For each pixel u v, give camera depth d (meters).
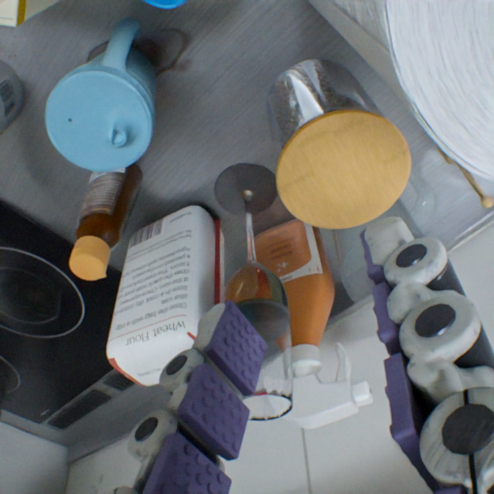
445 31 0.098
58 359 0.686
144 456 0.091
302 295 0.417
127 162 0.312
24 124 0.394
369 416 0.448
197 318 0.353
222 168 0.448
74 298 0.576
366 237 0.111
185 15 0.335
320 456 0.467
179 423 0.100
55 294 0.569
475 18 0.094
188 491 0.084
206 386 0.106
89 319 0.610
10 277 0.542
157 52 0.356
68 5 0.318
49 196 0.459
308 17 0.340
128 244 0.516
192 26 0.342
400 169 0.304
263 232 0.506
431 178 0.465
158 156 0.433
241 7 0.332
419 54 0.103
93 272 0.347
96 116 0.283
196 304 0.364
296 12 0.337
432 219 0.505
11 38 0.331
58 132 0.289
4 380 0.702
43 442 0.947
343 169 0.303
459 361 0.063
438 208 0.496
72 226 0.492
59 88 0.266
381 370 0.469
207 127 0.413
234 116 0.406
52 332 0.631
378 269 0.097
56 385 0.751
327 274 0.433
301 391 0.356
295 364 0.377
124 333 0.369
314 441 0.486
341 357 0.367
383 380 0.460
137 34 0.308
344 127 0.280
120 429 0.830
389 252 0.097
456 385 0.057
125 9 0.326
